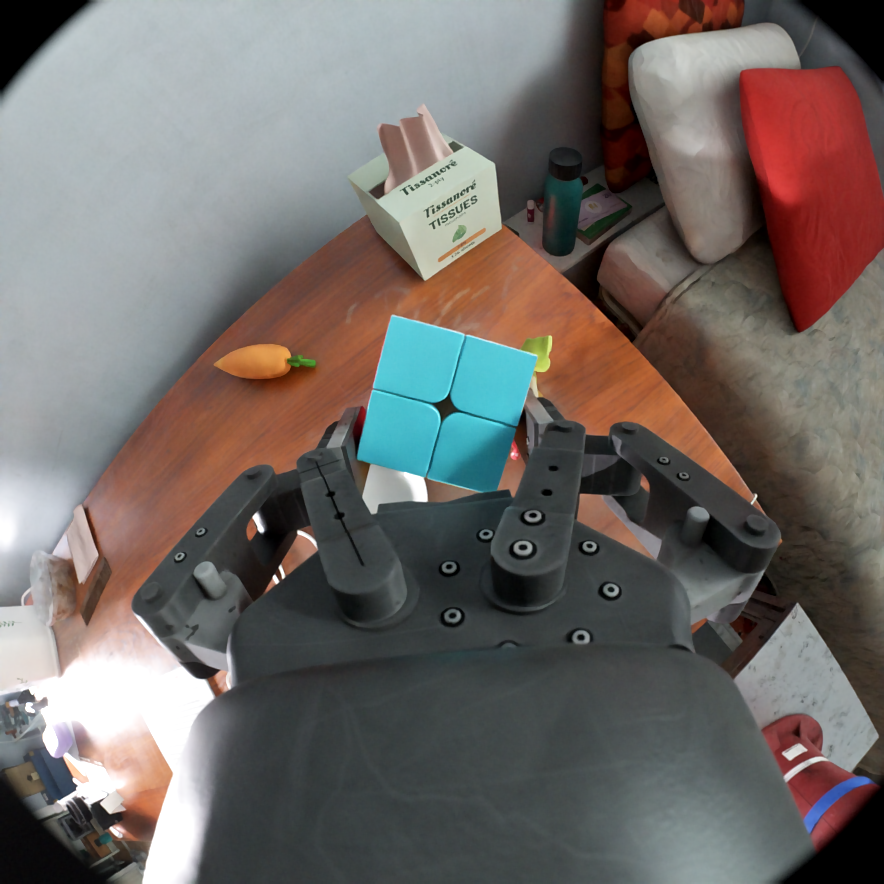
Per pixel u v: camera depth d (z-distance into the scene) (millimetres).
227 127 299
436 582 62
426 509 81
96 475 561
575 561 62
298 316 430
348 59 304
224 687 352
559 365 355
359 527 68
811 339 502
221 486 404
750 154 385
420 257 366
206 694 351
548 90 488
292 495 101
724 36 297
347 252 437
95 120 185
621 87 453
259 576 88
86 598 425
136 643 391
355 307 415
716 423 646
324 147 402
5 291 228
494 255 394
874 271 478
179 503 414
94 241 289
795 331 513
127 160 248
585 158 710
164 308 441
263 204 422
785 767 243
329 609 58
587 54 434
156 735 352
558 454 83
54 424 411
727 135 390
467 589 59
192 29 174
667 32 333
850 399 462
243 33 211
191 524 404
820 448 465
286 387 412
